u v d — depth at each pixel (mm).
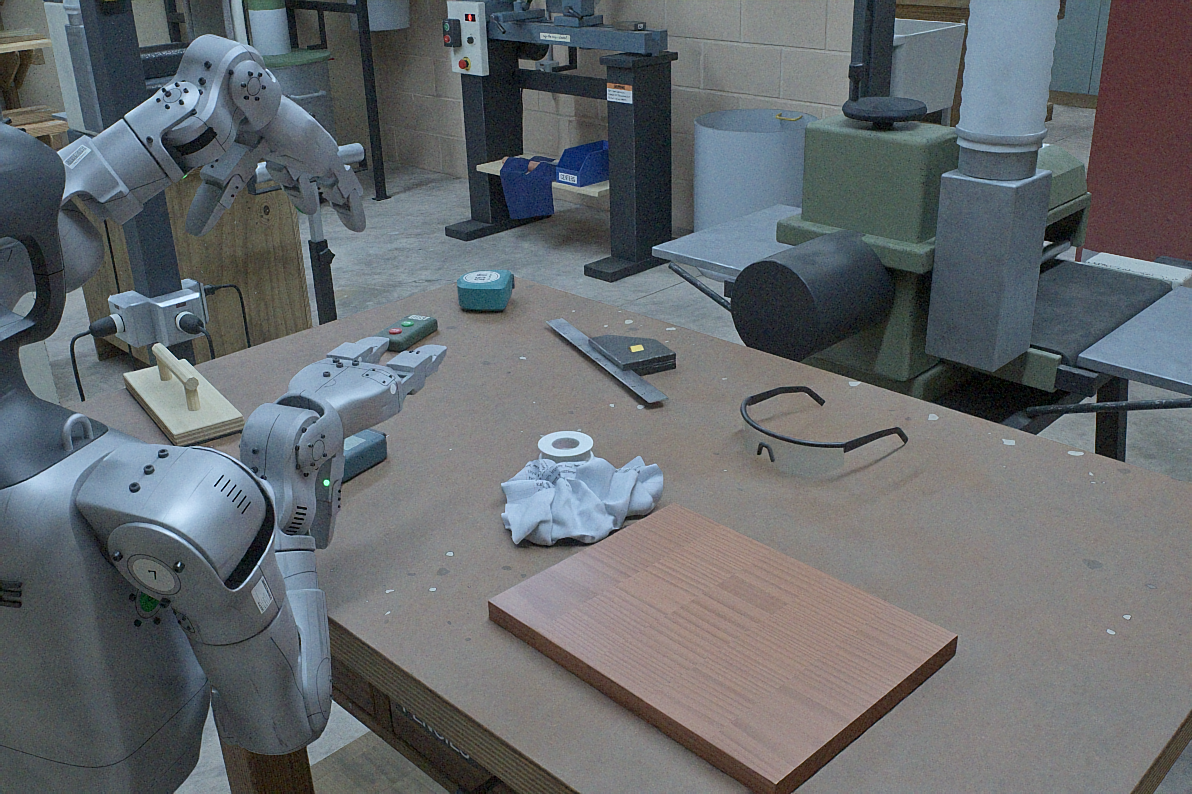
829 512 1103
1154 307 1762
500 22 4506
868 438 1166
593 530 1058
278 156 947
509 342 1536
